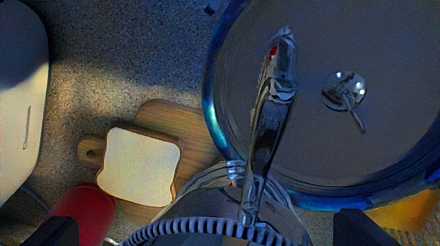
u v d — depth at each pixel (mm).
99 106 515
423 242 525
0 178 452
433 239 513
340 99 257
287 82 75
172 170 512
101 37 472
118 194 540
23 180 532
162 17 453
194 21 451
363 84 262
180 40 463
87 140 521
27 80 437
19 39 410
